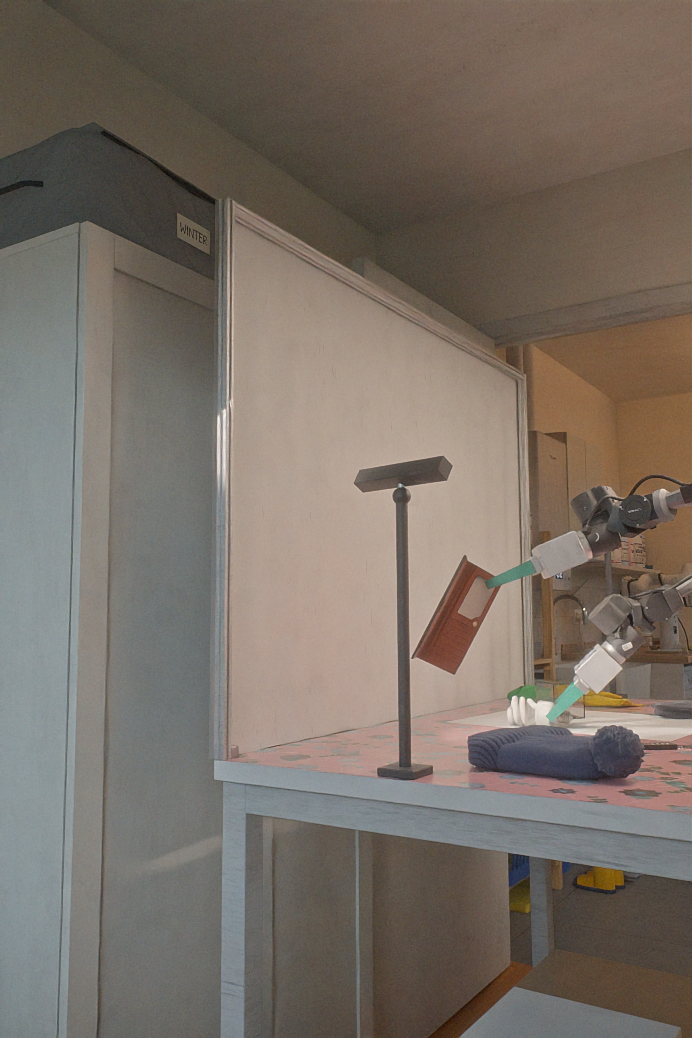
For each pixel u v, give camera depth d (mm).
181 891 1572
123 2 2126
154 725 1540
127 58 2336
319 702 1676
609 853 1077
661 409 6015
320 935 1917
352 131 2689
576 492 4456
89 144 1599
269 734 1548
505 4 2140
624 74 2420
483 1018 1493
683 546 5864
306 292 1725
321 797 1309
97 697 1427
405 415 2031
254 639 1518
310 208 3048
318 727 1668
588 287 2943
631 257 2874
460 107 2567
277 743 1565
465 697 2211
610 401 6058
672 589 1734
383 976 2226
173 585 1600
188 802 1599
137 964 1477
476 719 1921
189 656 1624
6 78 2021
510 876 3233
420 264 3300
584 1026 1465
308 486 1693
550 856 1116
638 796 1117
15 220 1654
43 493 1472
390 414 1979
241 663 1489
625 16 2188
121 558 1499
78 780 1386
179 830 1576
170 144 2469
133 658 1508
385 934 2246
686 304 2768
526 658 2532
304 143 2755
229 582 1443
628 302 2855
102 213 1595
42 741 1422
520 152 2819
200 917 1608
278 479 1612
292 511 1637
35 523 1476
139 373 1561
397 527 1301
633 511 1501
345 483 1804
